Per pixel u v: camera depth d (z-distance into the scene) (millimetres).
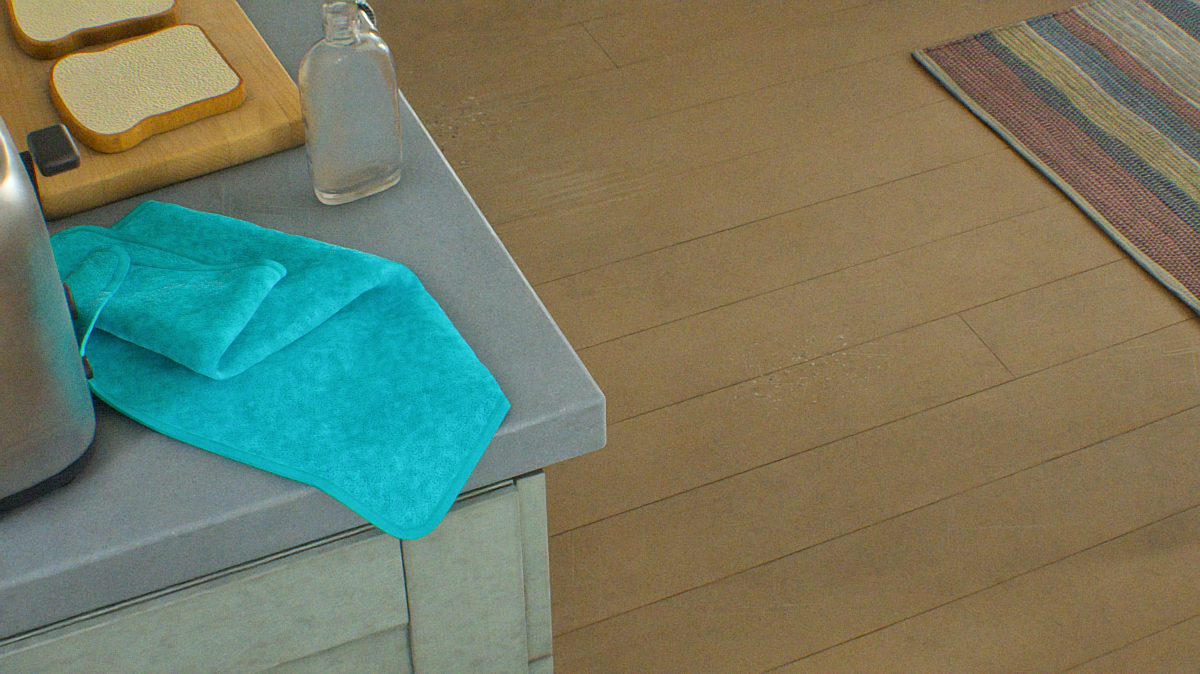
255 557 1091
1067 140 2901
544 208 2794
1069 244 2726
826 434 2449
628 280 2674
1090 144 2892
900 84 3021
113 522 1061
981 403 2488
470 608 1176
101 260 1203
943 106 2976
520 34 3131
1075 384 2512
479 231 1248
